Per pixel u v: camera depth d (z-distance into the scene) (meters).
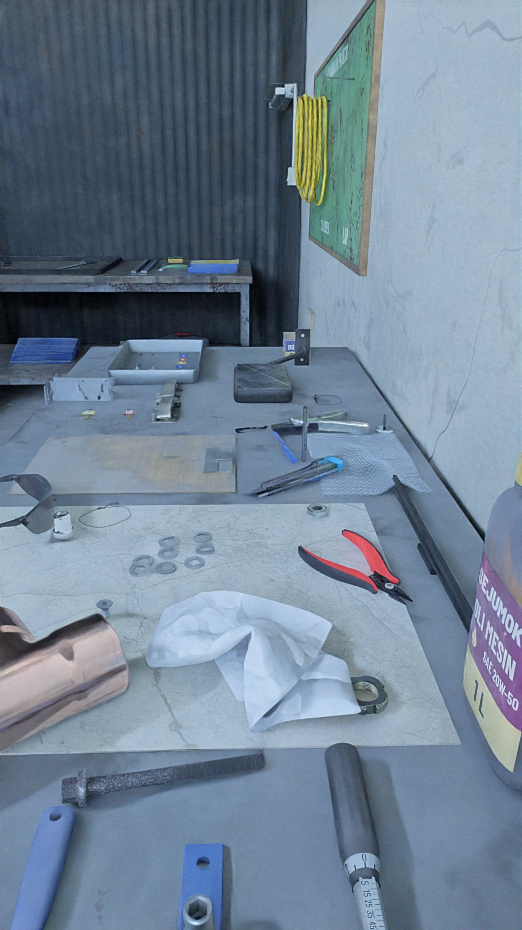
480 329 0.861
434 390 1.063
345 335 1.924
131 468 0.992
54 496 0.908
